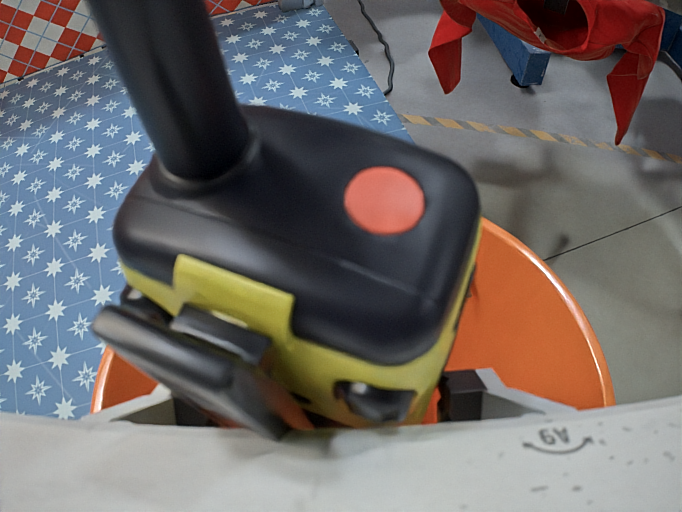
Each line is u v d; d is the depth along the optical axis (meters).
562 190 1.735
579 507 0.061
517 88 2.045
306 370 0.081
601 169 1.798
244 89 0.778
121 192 0.663
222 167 0.075
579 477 0.068
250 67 0.810
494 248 0.292
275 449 0.081
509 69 2.119
